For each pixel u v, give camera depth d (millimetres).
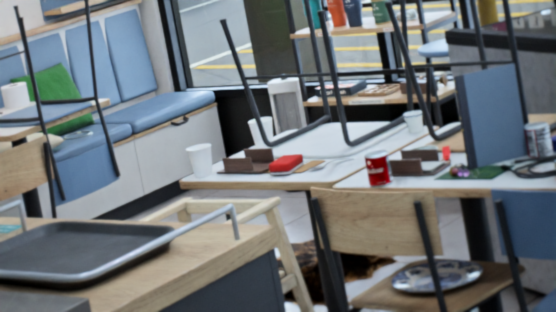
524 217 3686
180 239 2733
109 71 7988
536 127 4114
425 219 3859
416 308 4002
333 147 4702
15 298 2411
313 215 4741
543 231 3657
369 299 4148
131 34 8151
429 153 4272
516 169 4011
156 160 7642
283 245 4353
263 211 4295
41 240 2861
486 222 4374
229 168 4656
